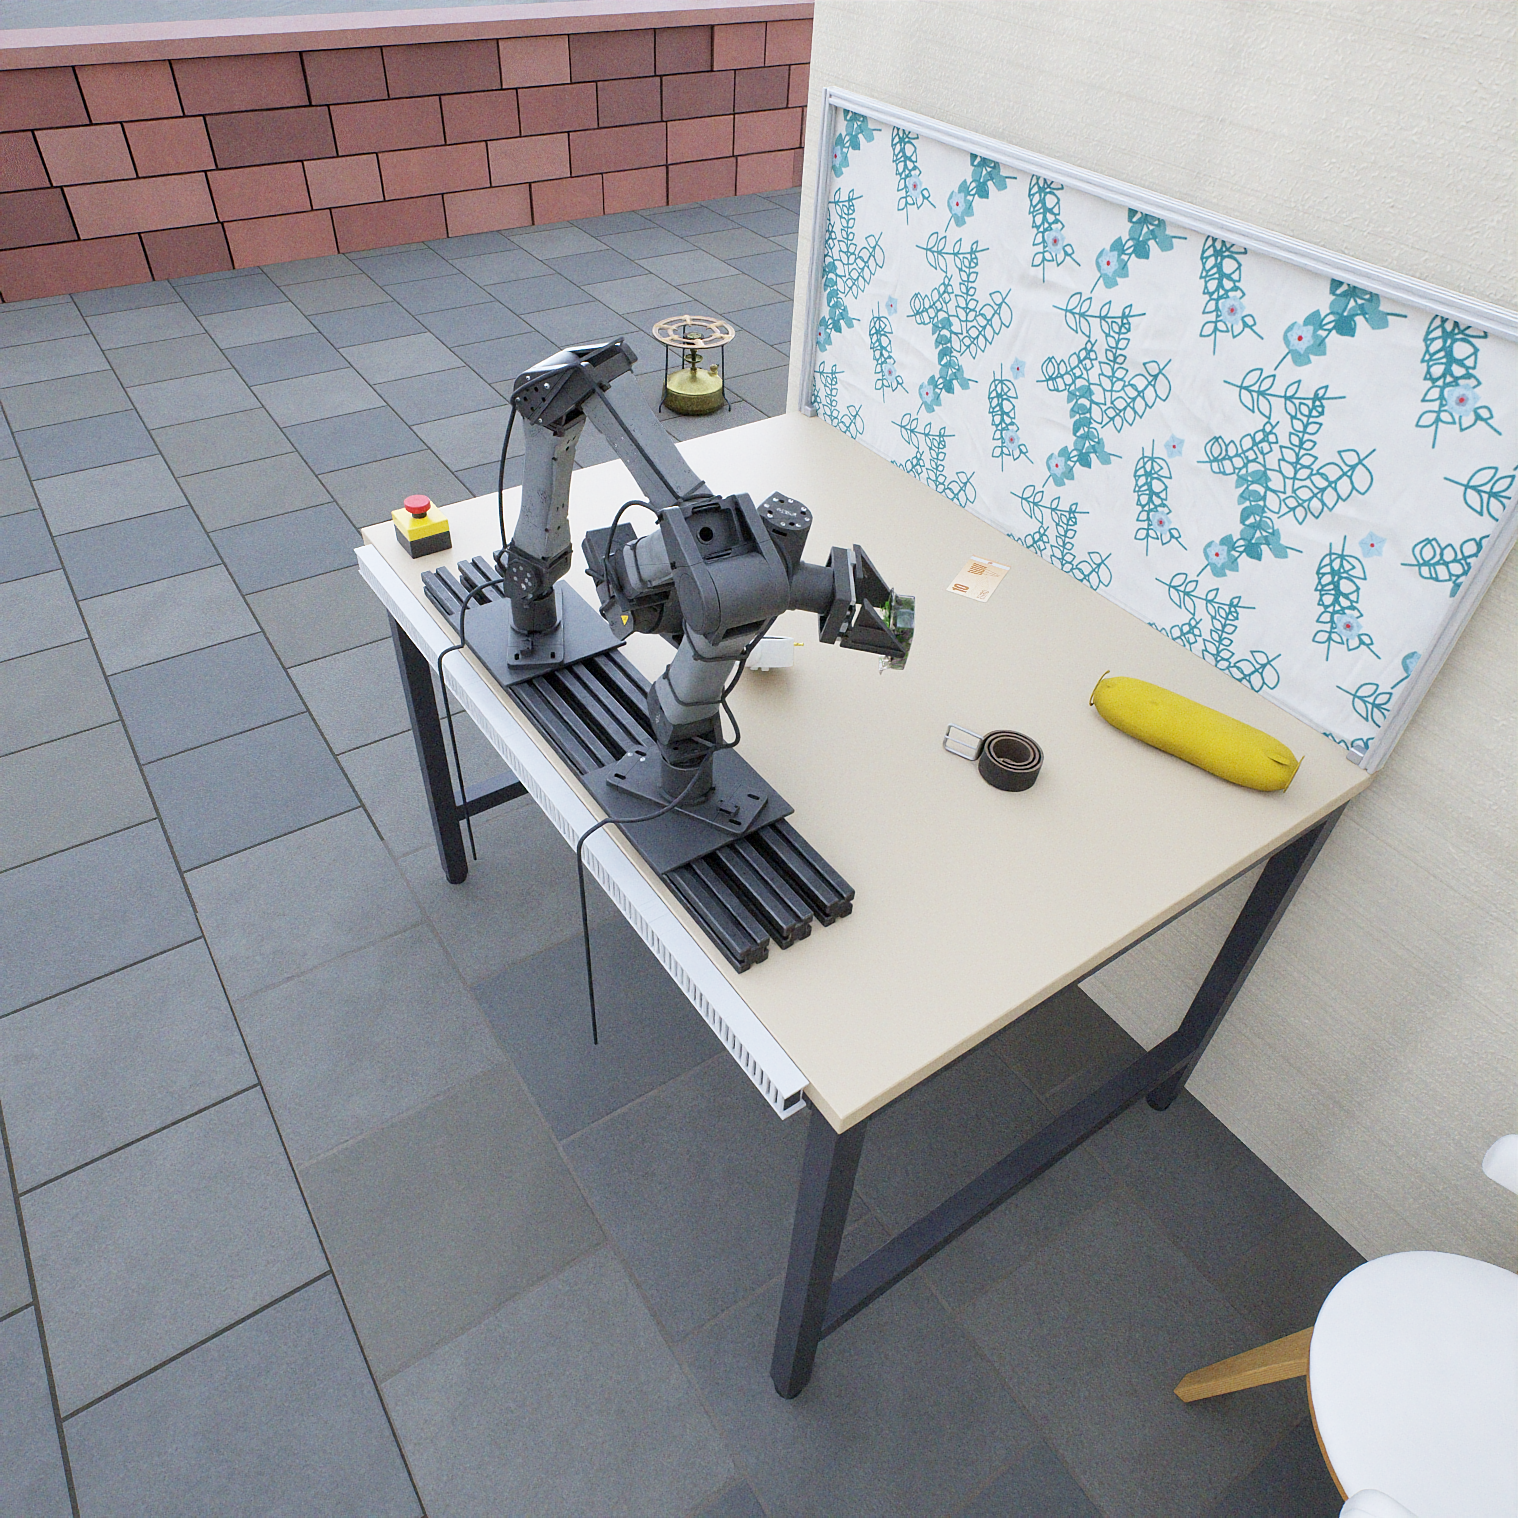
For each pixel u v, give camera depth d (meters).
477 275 5.128
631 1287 1.756
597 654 1.513
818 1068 1.093
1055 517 1.778
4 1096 1.954
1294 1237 1.864
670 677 1.161
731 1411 1.629
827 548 1.827
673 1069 2.052
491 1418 1.609
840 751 1.449
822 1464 1.583
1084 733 1.498
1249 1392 1.679
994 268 1.697
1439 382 1.236
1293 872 1.579
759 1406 1.636
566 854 2.443
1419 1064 1.618
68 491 3.515
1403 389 1.270
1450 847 1.459
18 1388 1.612
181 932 2.239
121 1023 2.075
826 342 2.094
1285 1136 1.897
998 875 1.296
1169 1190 1.917
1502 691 1.333
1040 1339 1.724
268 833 2.452
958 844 1.331
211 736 2.682
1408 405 1.272
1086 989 2.216
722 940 1.186
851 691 1.544
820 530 1.869
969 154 1.658
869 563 1.326
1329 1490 1.586
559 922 2.300
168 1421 1.588
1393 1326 1.303
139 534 3.344
